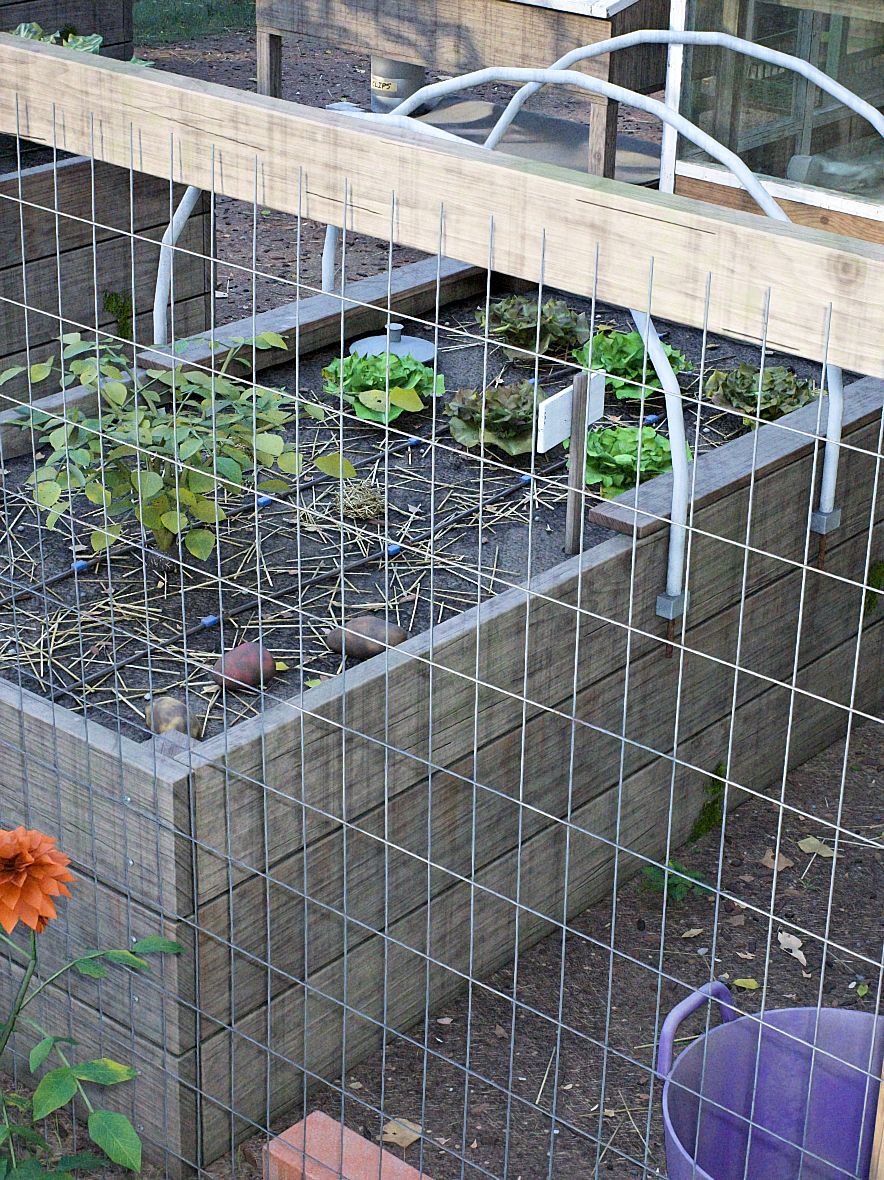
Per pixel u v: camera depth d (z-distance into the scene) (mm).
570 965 3225
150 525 3020
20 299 4843
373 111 6692
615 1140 2885
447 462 3562
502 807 3090
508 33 5846
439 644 2869
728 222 1699
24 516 3341
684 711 3395
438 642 2871
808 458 3458
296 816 2747
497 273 4335
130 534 3295
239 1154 2844
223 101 1994
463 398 3597
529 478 3479
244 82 7929
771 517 3424
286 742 2690
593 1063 3025
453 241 1874
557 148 6347
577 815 3247
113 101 2084
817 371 3964
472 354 4008
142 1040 2747
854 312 1649
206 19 8832
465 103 6636
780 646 3567
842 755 3781
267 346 3201
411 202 1890
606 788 3303
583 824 3267
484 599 3123
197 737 2721
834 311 1660
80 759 2646
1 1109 2912
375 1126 2899
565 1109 2938
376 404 3115
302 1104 2935
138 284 5092
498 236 1841
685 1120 2569
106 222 4965
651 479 3306
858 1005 3155
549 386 3878
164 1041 2458
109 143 2106
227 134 2003
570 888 3292
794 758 3718
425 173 1870
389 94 6634
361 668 2803
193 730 2715
